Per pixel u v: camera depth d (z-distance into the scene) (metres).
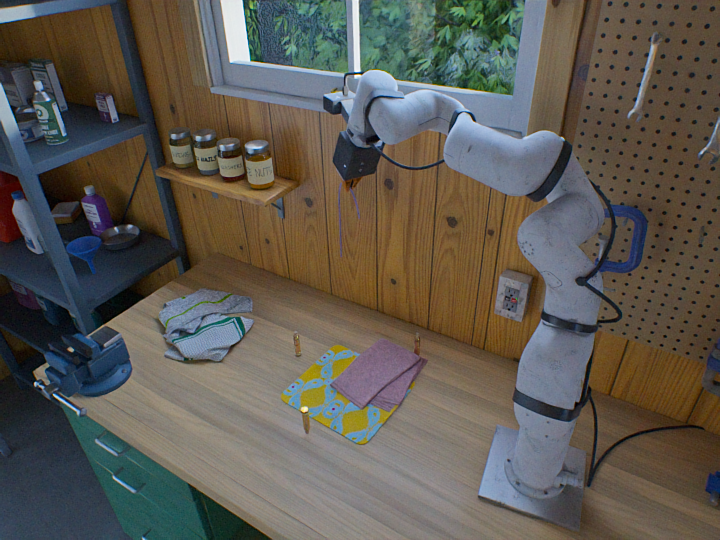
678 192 0.971
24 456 2.289
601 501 1.070
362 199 1.425
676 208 0.986
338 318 1.582
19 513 2.066
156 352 1.483
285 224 1.642
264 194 1.451
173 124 1.699
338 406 1.295
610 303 0.796
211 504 1.341
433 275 1.420
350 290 1.628
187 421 1.276
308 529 1.042
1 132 1.375
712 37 0.834
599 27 0.911
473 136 0.859
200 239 1.935
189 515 1.367
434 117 1.000
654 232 1.029
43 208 1.504
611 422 1.232
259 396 1.335
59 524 2.023
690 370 1.155
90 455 1.619
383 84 0.985
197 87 1.557
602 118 0.980
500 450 1.167
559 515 1.037
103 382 1.360
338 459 1.174
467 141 0.862
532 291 1.276
